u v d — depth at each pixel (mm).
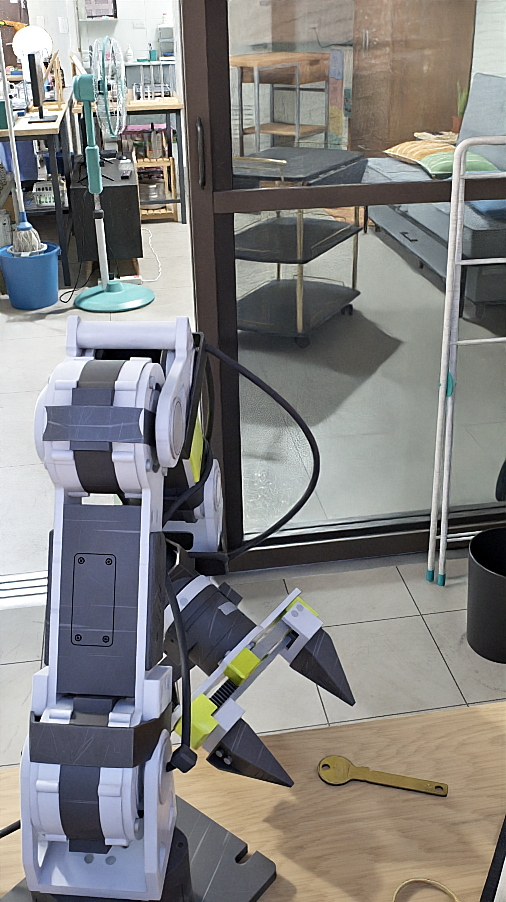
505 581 1757
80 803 447
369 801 617
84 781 447
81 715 469
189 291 4320
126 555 483
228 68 1628
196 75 1617
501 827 594
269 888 557
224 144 1694
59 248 4102
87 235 4358
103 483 478
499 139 1709
